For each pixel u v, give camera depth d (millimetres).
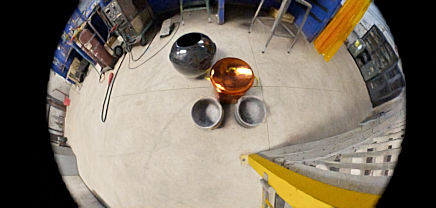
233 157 588
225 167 566
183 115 649
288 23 1190
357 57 1342
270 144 621
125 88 683
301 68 851
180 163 553
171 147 580
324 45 1169
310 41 1051
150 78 723
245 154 596
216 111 641
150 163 525
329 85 835
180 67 515
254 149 608
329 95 788
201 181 526
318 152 327
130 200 355
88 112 534
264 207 299
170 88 703
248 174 555
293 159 386
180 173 531
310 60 919
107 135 522
